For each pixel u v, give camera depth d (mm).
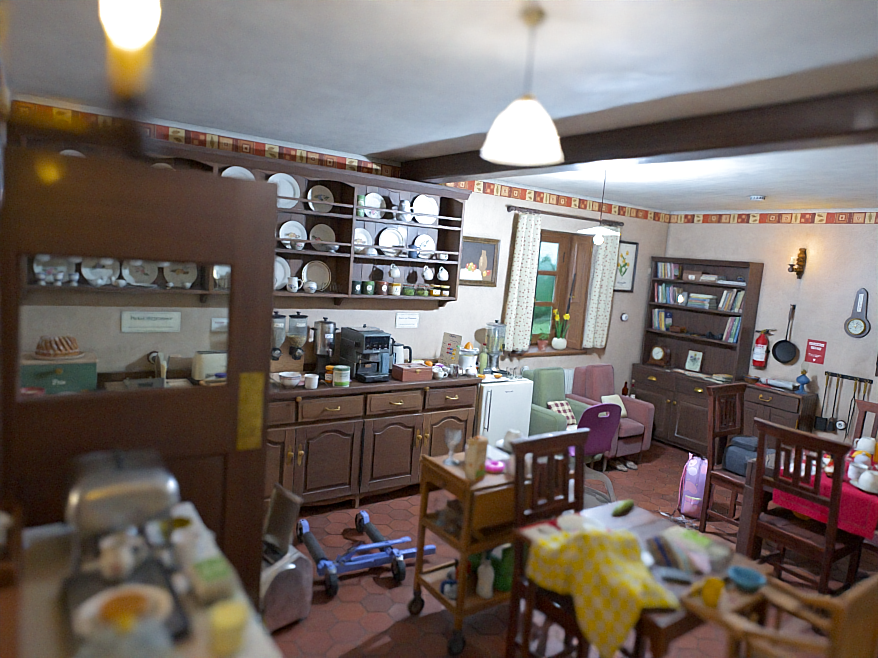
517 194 5290
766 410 5449
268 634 2770
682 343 6473
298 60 2225
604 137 2972
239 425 2388
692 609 1905
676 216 6540
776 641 1702
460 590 2676
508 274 5365
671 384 6166
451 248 4807
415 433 4351
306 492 3923
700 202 5596
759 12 1521
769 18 1551
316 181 4193
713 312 6179
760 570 2222
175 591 1551
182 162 3681
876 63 1802
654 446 6237
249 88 2696
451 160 4020
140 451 1930
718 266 6133
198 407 2287
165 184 2110
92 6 1845
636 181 4591
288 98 2825
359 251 4429
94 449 2102
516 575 2572
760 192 4651
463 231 5008
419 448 4392
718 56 1848
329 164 4244
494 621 3010
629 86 2222
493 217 5171
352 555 3289
